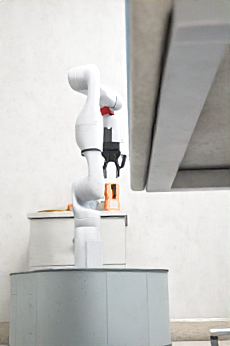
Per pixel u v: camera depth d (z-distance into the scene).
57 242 2.103
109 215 2.109
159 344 1.579
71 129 2.604
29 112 2.636
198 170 1.291
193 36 0.511
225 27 0.494
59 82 2.667
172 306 2.380
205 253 2.430
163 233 2.461
